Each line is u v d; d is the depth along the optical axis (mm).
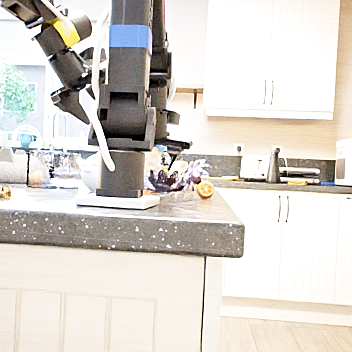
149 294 422
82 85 803
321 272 2535
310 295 2542
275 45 2763
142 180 505
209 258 417
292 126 3125
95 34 3229
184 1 3184
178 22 3189
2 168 931
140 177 500
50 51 760
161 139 836
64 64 770
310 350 2193
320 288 2536
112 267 425
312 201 2534
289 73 2757
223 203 633
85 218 407
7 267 435
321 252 2533
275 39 2763
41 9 721
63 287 430
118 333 425
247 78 2783
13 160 949
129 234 403
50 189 773
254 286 2570
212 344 417
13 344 435
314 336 2390
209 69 2802
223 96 2796
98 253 426
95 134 531
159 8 665
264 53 2770
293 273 2549
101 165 494
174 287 420
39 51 3268
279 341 2290
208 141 3180
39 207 438
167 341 421
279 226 2553
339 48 3090
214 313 417
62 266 430
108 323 427
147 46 514
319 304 2607
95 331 427
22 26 3281
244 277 2574
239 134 3159
